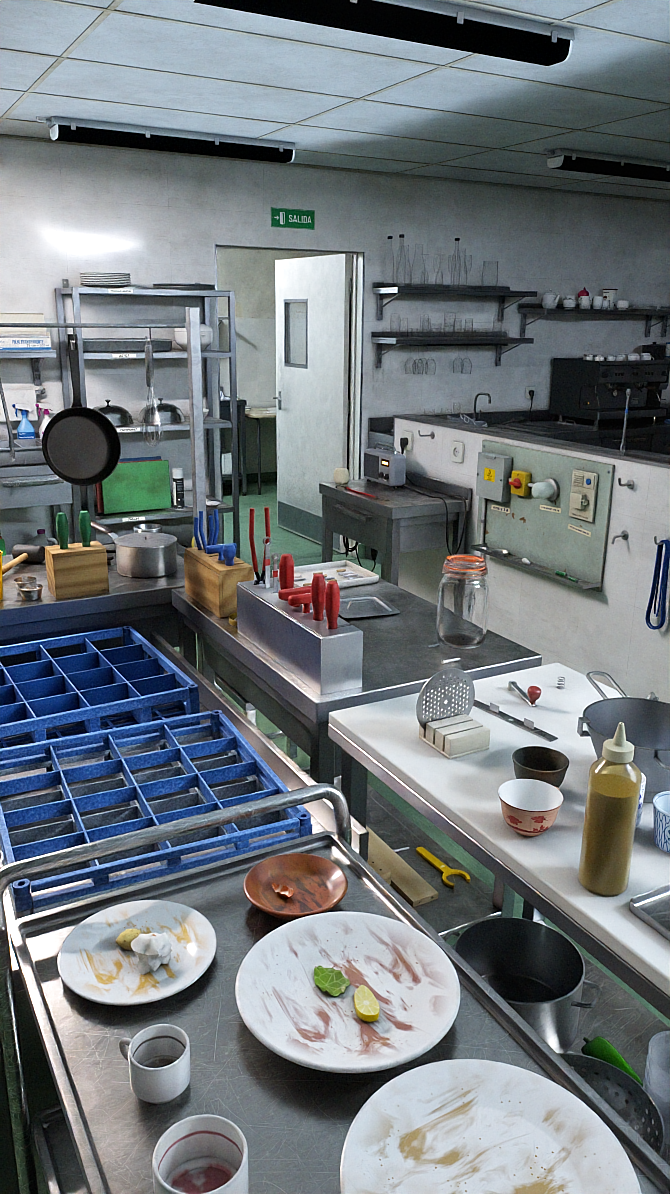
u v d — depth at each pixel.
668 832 1.321
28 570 2.755
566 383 6.688
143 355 4.919
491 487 3.692
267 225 5.486
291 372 6.807
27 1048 2.123
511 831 1.386
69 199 4.919
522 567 3.677
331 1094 0.962
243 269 8.642
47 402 5.151
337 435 6.366
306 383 6.636
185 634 2.593
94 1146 0.898
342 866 1.361
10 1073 1.249
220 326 8.686
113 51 3.173
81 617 2.521
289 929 1.167
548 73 3.390
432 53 3.151
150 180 5.093
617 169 5.087
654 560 3.066
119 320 5.219
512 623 3.783
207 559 2.409
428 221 6.003
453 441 3.959
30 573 2.724
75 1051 1.014
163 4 2.685
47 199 4.867
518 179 5.987
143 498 5.241
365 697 1.896
